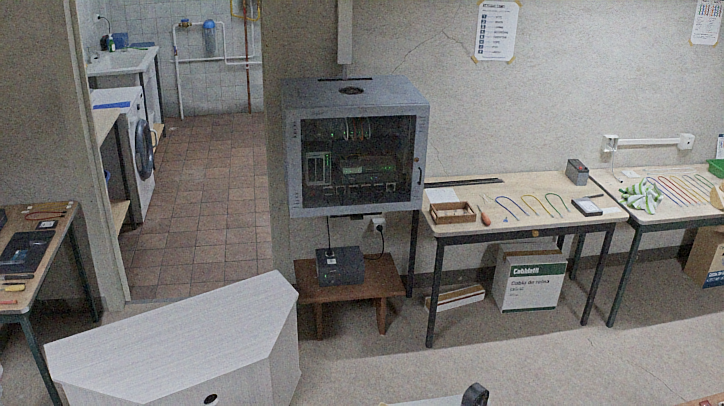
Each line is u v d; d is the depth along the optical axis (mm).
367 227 3111
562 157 3106
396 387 2676
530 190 2903
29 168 2613
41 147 2575
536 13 2673
